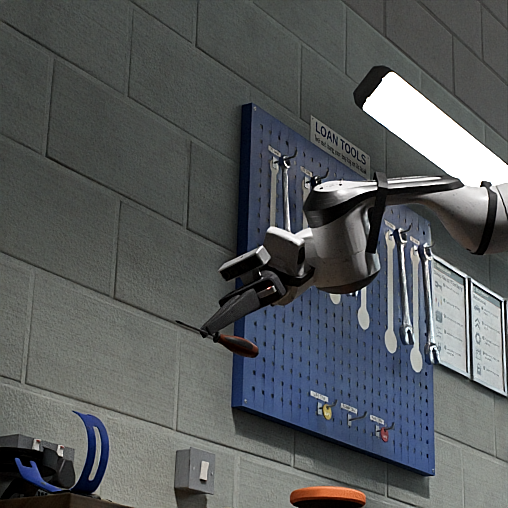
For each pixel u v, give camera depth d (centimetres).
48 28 267.9
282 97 339.8
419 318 375.9
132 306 275.2
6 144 252.1
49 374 251.0
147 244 282.7
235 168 316.0
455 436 388.8
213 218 304.7
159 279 284.0
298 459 317.2
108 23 284.6
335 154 357.1
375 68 351.8
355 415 336.9
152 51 296.2
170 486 275.4
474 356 406.3
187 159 300.5
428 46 419.6
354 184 218.3
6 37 257.1
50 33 268.1
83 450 255.3
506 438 418.2
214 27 318.7
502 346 425.9
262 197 317.9
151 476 270.8
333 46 367.3
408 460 356.1
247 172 315.5
